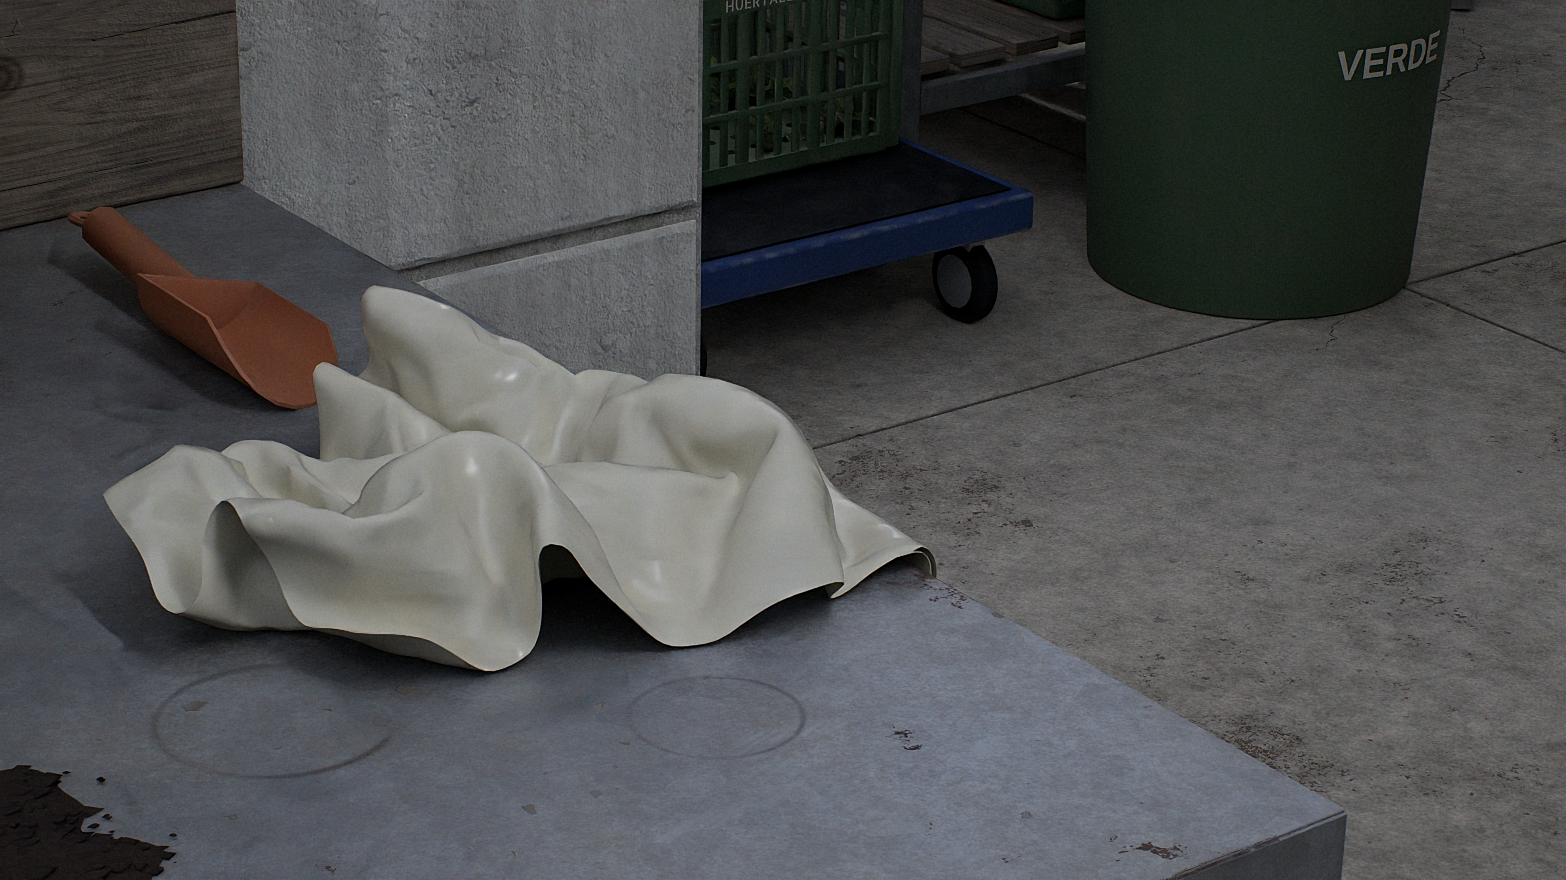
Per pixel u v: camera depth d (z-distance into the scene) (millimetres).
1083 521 3426
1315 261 3920
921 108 4089
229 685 1156
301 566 1160
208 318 1376
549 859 1053
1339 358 3843
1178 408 3700
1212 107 3848
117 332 1451
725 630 1189
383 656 1178
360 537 1147
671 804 1086
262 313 1445
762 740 1126
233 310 1451
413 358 1290
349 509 1180
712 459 1252
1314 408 3707
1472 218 4286
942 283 3924
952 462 3556
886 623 1208
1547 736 3021
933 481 3510
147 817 1073
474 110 1736
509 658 1168
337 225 1709
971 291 3885
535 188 1774
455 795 1089
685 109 1816
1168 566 3332
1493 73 4858
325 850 1056
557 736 1126
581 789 1094
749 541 1207
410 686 1157
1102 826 1078
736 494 1242
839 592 1226
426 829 1069
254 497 1208
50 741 1118
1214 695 3083
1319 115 3839
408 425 1272
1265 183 3872
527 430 1283
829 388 3736
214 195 1615
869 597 1227
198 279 1436
